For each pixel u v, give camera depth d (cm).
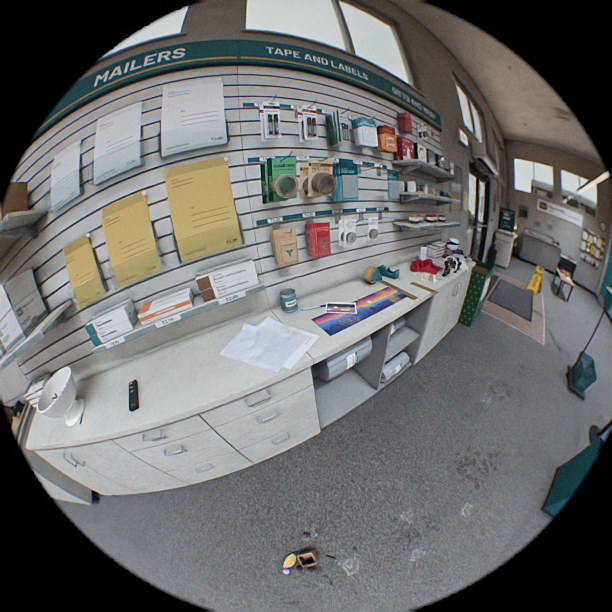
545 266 320.2
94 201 37.6
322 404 127.8
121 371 63.4
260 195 78.8
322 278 114.9
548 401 71.8
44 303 31.1
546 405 70.4
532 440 56.0
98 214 41.3
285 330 86.5
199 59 25.8
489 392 112.3
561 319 146.0
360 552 40.8
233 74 40.5
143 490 52.6
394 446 100.4
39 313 25.5
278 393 72.6
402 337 133.8
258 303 99.9
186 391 57.7
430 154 108.3
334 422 124.7
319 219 98.1
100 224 43.6
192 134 46.9
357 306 98.0
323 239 90.5
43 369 31.5
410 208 131.7
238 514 64.3
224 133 53.1
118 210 45.3
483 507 38.4
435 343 161.7
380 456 96.3
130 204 47.6
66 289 40.0
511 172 329.8
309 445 110.3
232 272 74.7
